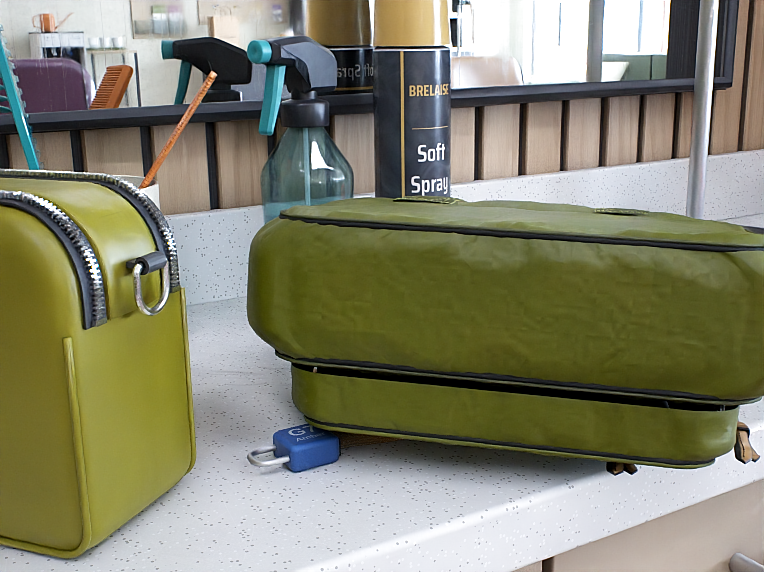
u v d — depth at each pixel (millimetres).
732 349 403
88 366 360
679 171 979
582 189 916
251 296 451
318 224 436
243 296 756
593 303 412
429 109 698
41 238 346
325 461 458
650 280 406
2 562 380
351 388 440
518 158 888
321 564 375
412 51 685
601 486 447
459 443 433
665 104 963
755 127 1039
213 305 736
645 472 461
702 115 857
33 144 569
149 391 396
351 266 432
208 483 444
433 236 424
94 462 368
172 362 411
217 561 378
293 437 458
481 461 462
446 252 422
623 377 415
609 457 420
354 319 435
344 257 432
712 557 531
